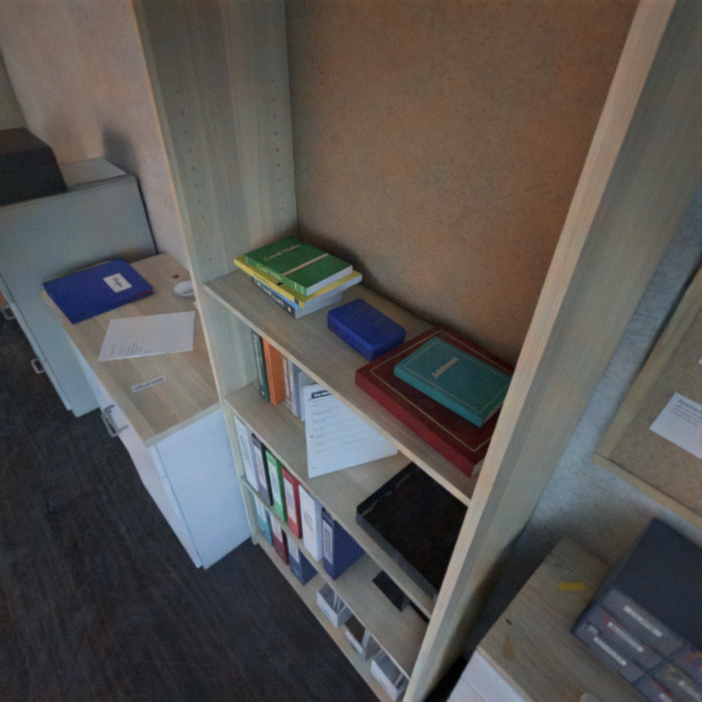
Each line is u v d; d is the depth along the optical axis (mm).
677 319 564
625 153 298
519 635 726
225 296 951
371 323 818
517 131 609
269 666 1408
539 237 648
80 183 1761
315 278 860
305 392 849
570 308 386
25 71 2510
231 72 822
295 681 1379
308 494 1059
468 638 1337
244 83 847
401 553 887
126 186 1831
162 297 1669
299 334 855
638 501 735
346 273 901
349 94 802
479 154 664
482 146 655
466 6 591
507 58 580
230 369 1180
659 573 632
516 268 697
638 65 263
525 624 739
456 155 693
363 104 787
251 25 806
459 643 1215
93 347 1438
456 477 614
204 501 1438
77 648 1435
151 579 1604
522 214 653
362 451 1023
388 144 783
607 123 286
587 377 597
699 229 523
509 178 645
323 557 1173
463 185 706
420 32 653
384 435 682
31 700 1331
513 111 602
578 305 399
